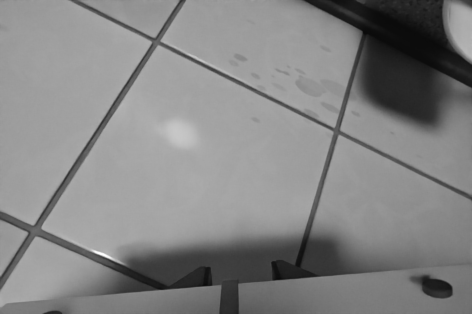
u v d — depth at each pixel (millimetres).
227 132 254
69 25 254
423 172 284
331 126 279
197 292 91
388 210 262
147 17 273
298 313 78
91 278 199
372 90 302
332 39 312
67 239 204
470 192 287
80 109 234
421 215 268
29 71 235
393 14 325
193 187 233
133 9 273
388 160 279
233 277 218
